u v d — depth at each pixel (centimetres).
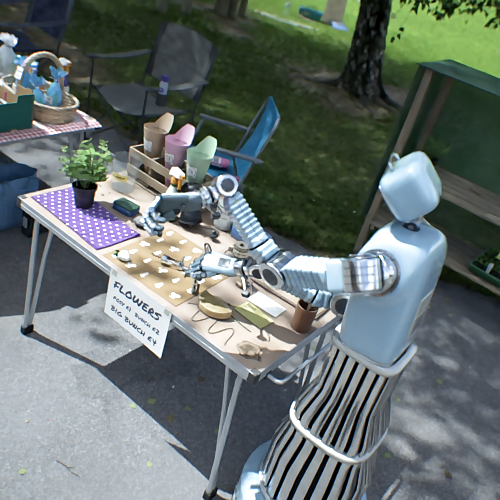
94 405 245.5
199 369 278.5
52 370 255.5
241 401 268.2
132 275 208.5
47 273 309.5
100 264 212.9
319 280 157.2
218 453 208.8
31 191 331.6
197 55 438.2
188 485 225.0
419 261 148.9
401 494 246.9
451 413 297.4
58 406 240.5
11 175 336.0
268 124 378.7
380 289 149.2
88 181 232.0
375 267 145.1
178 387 265.7
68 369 258.3
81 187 235.2
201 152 253.0
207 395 266.0
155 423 245.6
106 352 272.6
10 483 207.7
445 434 283.6
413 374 315.9
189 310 200.3
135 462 227.6
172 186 240.0
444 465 266.6
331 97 736.3
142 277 208.9
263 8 1153.4
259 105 636.7
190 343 292.1
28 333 270.0
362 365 167.6
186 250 230.7
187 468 231.2
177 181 238.6
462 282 416.3
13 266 307.4
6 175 333.2
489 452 280.9
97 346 274.3
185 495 221.1
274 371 290.4
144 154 270.5
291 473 187.5
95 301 300.5
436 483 256.6
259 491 201.9
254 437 252.6
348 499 188.1
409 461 263.4
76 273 315.7
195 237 240.7
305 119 636.2
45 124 294.4
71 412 239.6
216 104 603.9
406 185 144.1
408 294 151.7
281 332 202.8
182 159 254.8
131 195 256.5
